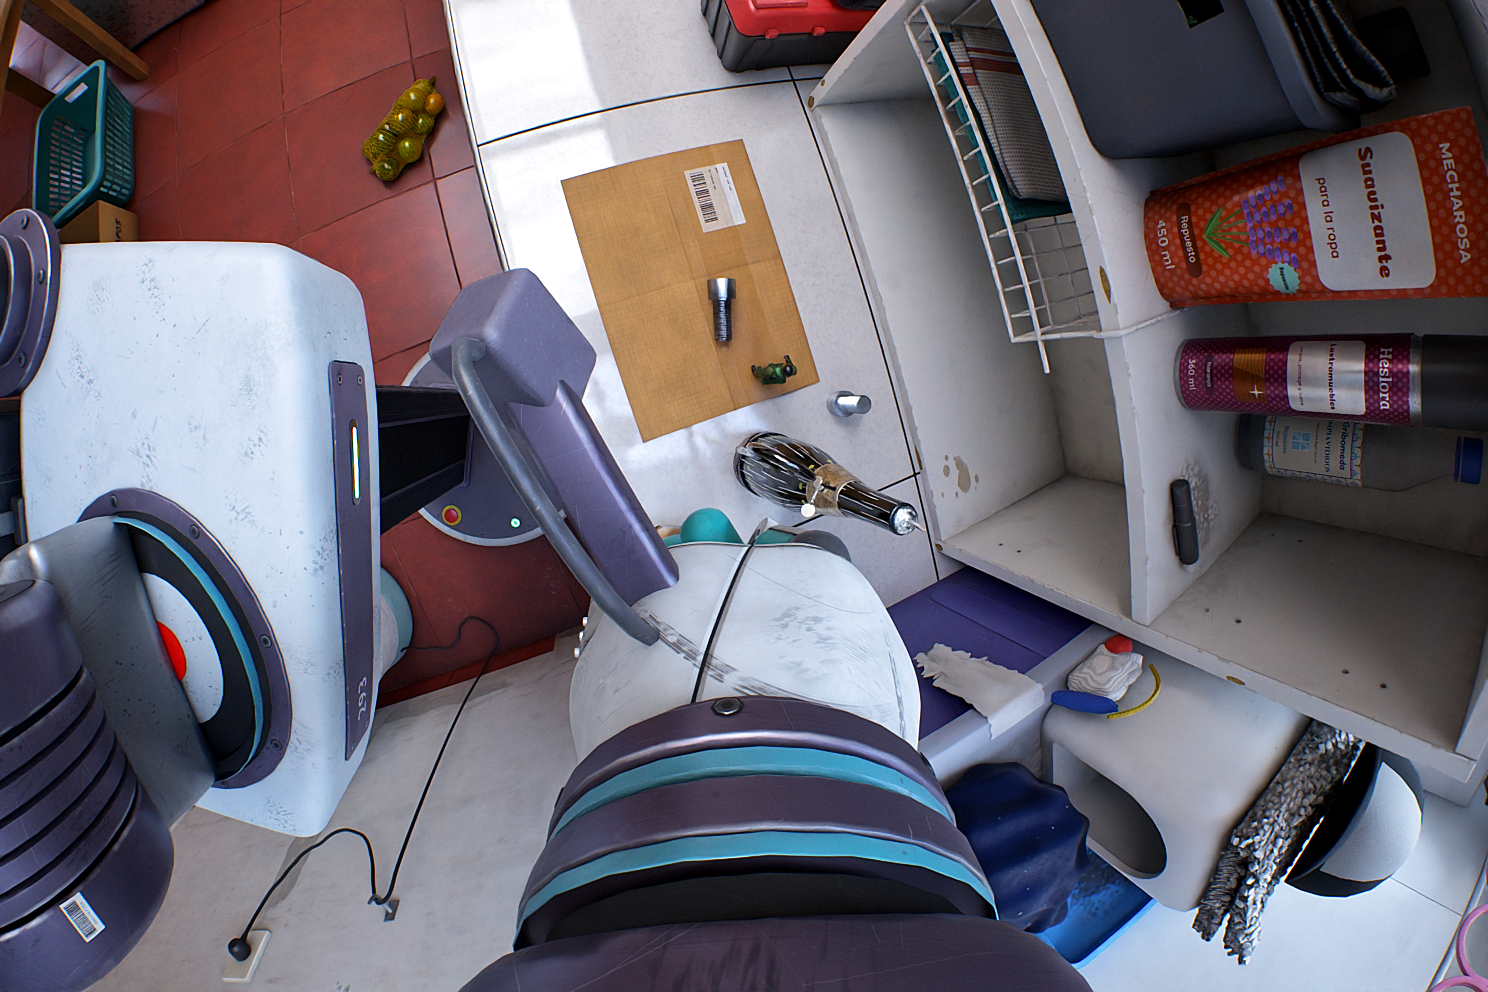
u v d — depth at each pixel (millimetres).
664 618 84
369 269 1190
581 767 61
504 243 487
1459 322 175
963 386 640
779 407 591
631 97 504
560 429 86
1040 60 274
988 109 381
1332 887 160
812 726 58
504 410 88
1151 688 358
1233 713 288
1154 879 272
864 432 625
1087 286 565
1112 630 411
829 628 84
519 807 746
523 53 461
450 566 1342
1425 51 116
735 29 438
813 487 392
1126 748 317
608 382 535
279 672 147
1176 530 349
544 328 82
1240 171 234
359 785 849
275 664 146
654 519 564
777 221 568
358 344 196
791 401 595
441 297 1265
